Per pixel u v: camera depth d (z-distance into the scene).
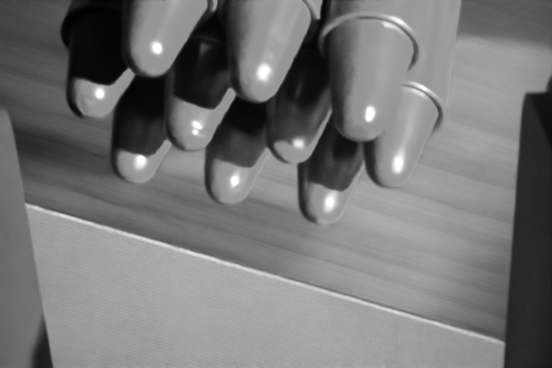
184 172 0.337
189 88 0.147
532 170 0.087
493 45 0.272
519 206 0.093
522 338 0.093
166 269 0.266
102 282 0.260
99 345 0.252
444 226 0.338
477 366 0.275
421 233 0.343
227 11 0.144
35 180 0.354
